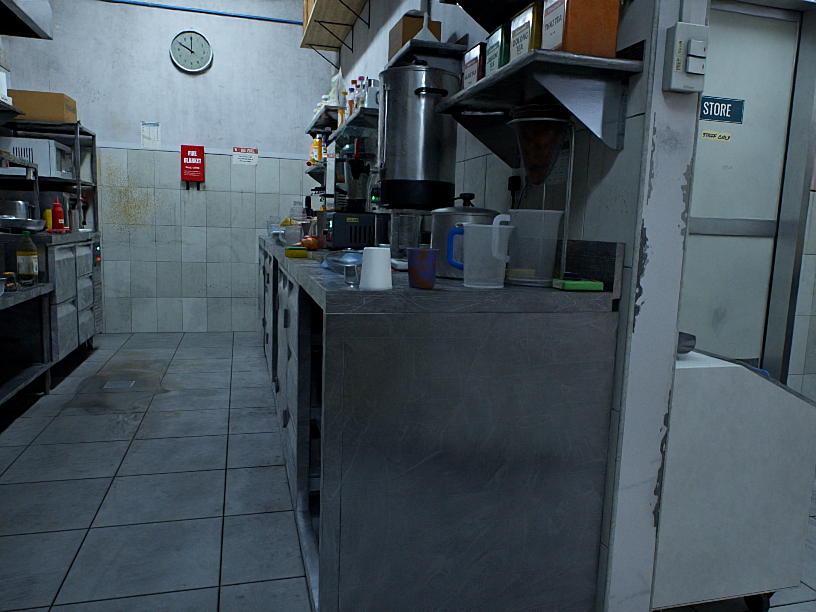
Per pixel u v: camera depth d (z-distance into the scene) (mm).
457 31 2195
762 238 3027
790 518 1492
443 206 1833
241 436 2751
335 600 1163
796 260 2941
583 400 1249
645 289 1227
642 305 1230
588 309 1222
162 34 4851
